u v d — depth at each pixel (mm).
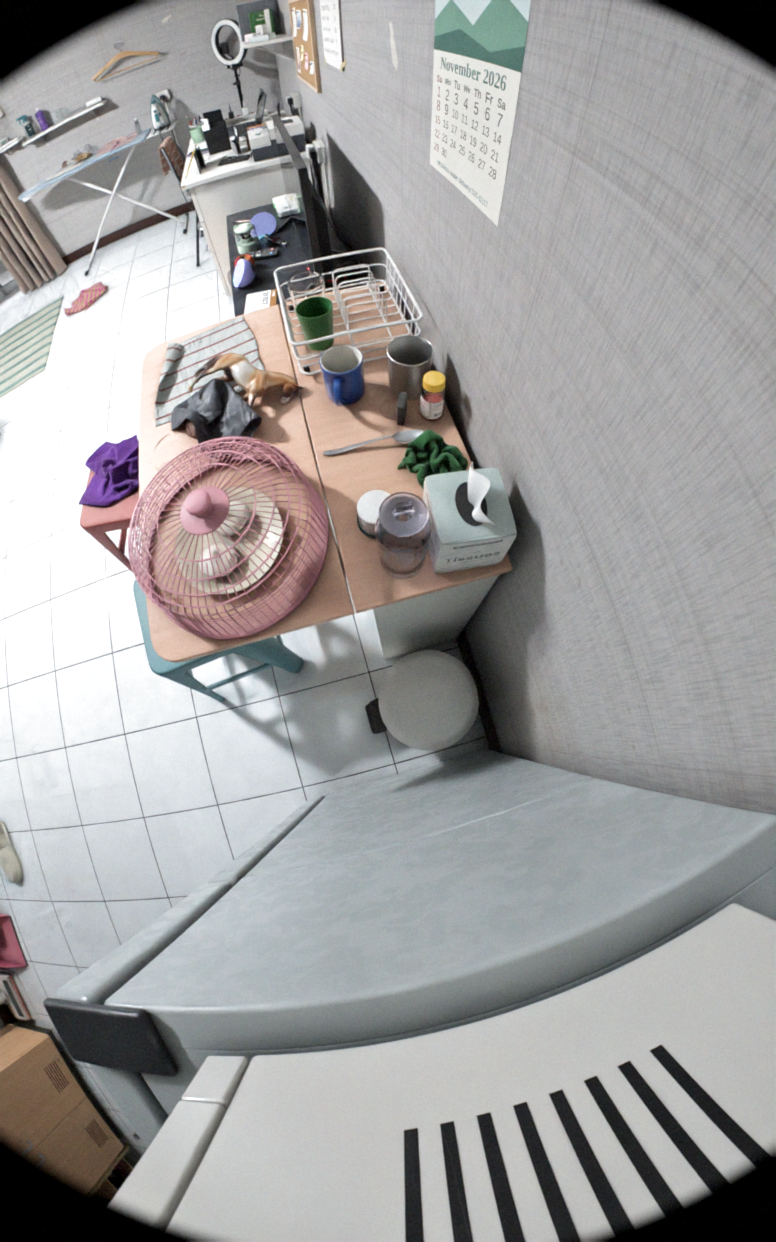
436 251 615
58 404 1741
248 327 883
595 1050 126
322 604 721
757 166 107
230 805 1313
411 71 350
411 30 270
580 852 322
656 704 430
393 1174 76
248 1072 153
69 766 1326
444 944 240
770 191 112
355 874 441
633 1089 92
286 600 685
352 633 1452
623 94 145
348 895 378
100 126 1242
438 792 822
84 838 1261
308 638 1448
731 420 235
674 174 165
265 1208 55
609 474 413
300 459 788
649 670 433
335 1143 98
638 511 384
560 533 566
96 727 1365
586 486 465
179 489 768
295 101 1091
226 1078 146
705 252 185
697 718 360
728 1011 109
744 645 282
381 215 811
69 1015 170
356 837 621
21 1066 684
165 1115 165
